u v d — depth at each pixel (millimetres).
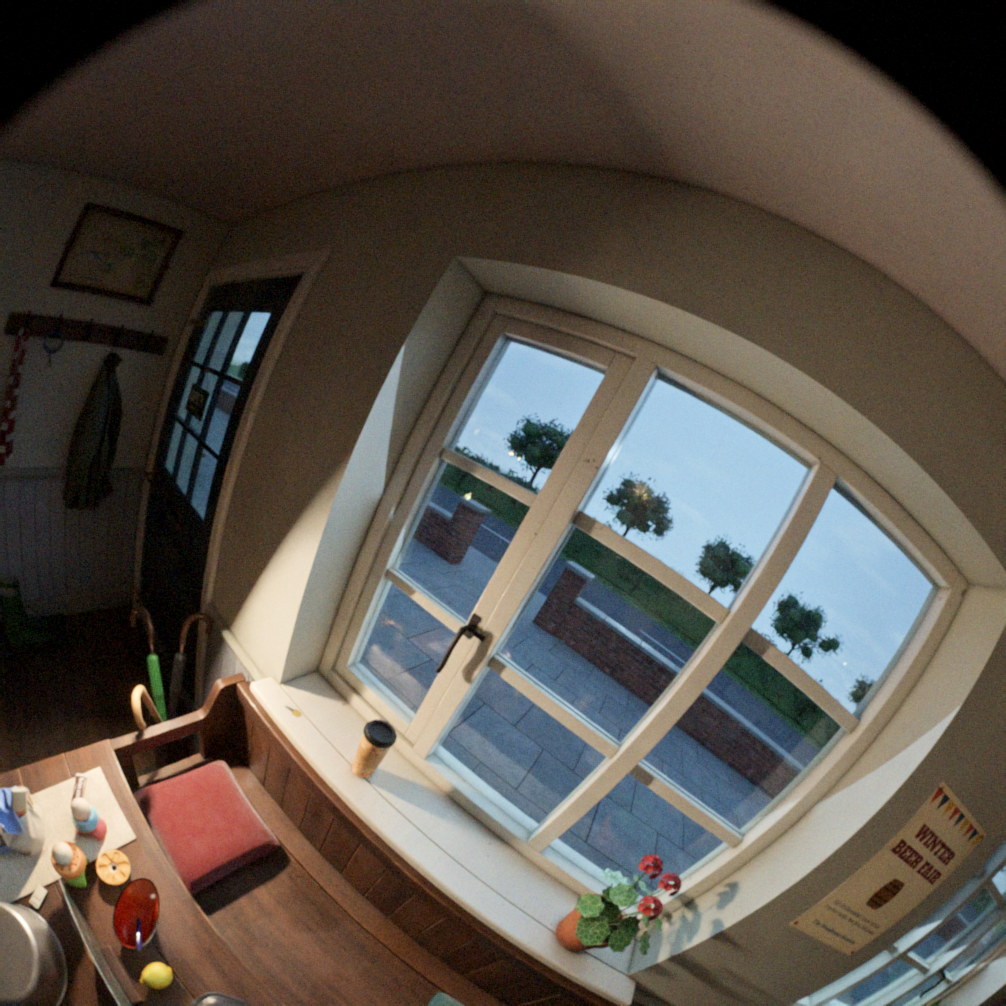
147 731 790
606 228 406
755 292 331
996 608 211
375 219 610
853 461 409
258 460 902
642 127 217
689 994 522
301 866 925
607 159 331
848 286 238
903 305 187
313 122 324
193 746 1100
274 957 631
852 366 285
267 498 896
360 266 652
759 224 277
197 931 438
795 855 465
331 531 824
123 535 1597
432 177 516
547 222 448
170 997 289
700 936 524
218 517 1013
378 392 677
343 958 721
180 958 369
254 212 840
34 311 488
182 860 656
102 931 304
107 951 268
